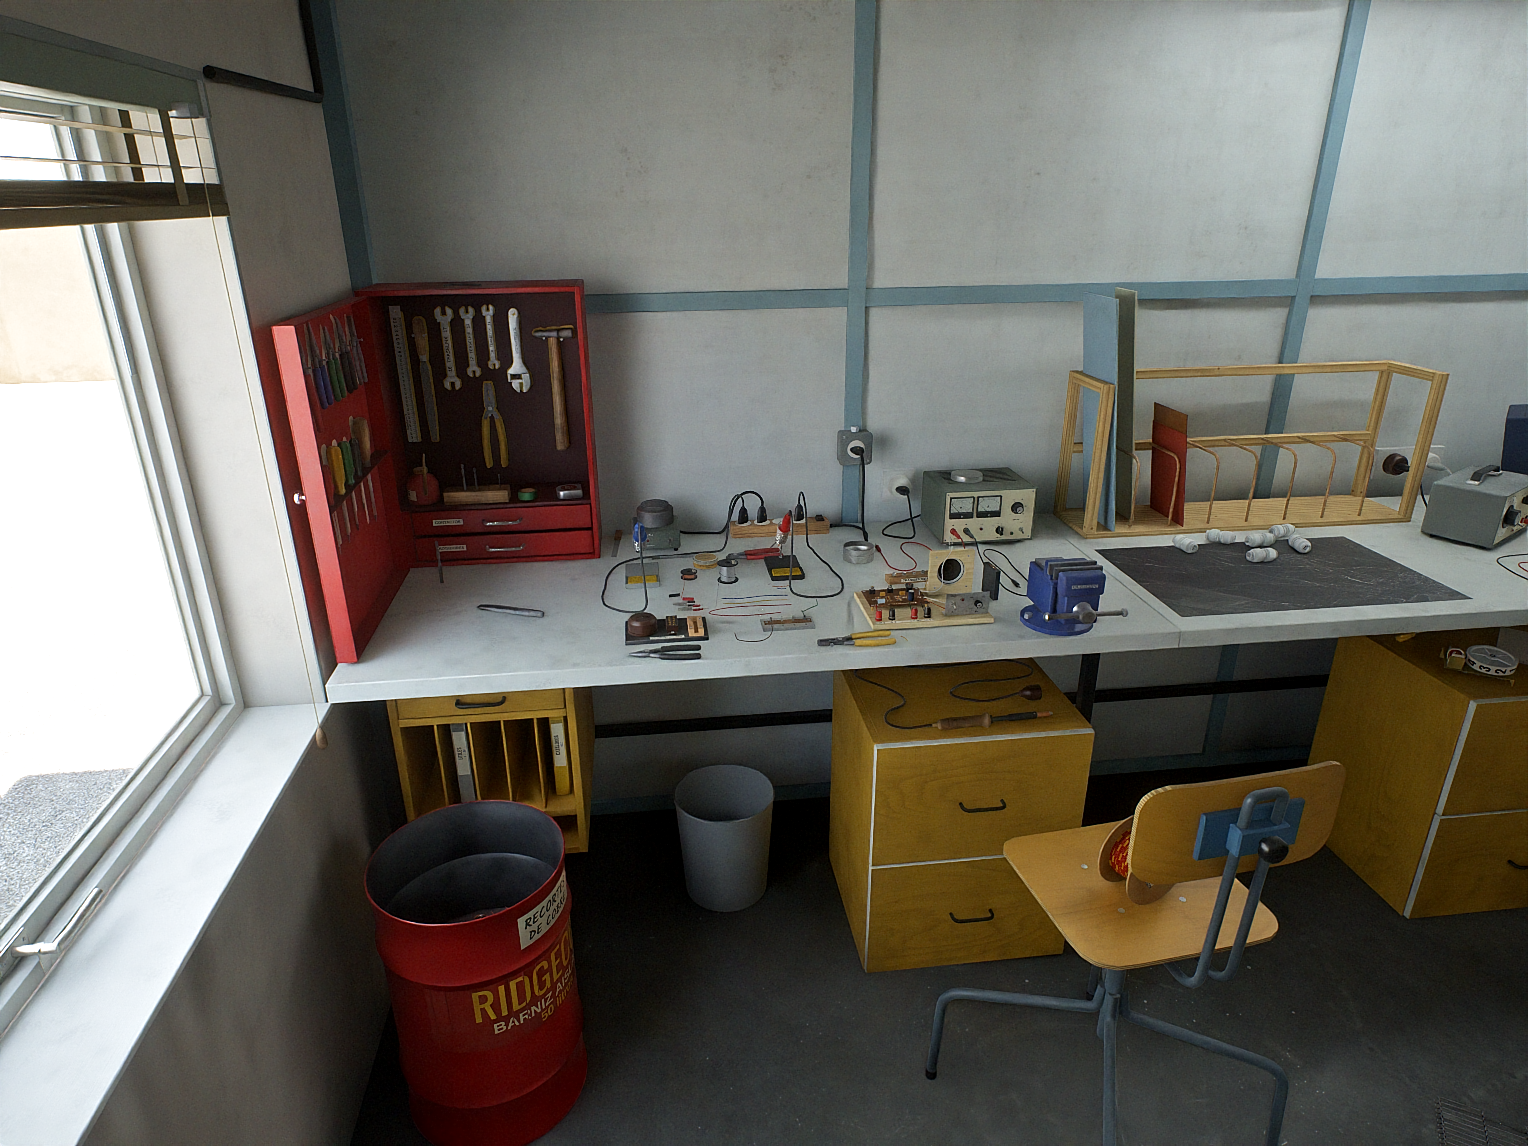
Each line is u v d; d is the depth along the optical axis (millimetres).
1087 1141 1896
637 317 2387
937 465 2629
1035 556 2373
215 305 1604
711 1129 1929
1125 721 3029
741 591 2186
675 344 2423
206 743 1713
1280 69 2346
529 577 2279
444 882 2024
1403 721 2426
